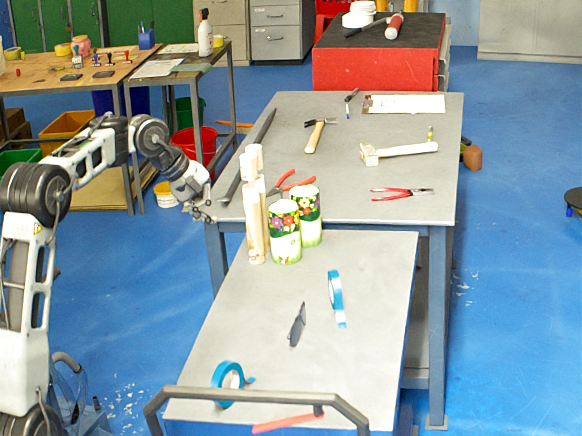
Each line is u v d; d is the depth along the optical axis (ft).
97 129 4.315
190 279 11.965
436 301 8.725
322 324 6.590
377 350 6.354
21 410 3.770
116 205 13.711
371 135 9.928
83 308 11.150
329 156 9.350
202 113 16.039
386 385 6.013
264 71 20.464
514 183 15.280
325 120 10.135
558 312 11.819
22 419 3.782
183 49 13.706
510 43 21.503
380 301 6.916
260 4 19.767
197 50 13.632
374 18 12.941
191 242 12.888
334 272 6.627
